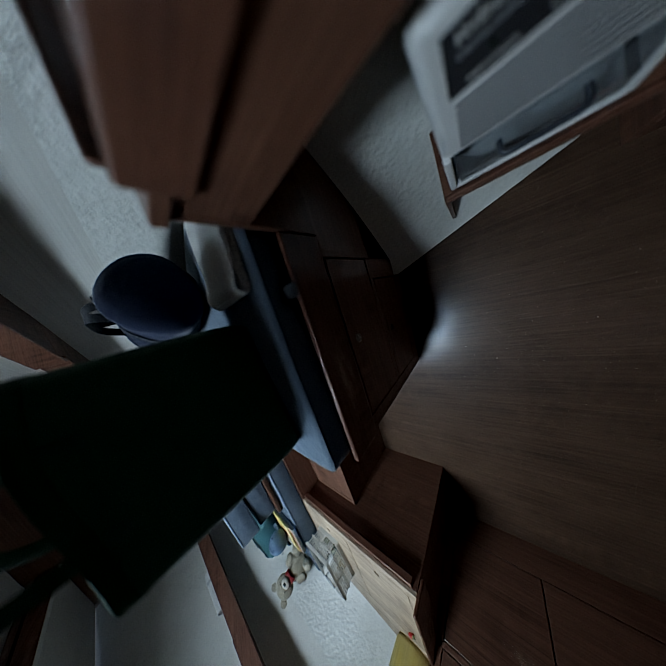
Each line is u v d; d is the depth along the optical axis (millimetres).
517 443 694
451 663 574
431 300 730
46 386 190
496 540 835
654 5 135
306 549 1051
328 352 368
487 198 510
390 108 360
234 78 105
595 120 256
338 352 392
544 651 540
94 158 155
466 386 753
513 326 587
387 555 687
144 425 237
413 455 1084
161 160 128
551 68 172
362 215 571
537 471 678
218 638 930
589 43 155
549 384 573
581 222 426
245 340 371
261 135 145
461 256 615
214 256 325
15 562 207
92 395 211
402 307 760
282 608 936
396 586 628
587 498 598
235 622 900
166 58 82
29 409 178
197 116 109
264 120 135
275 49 98
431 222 583
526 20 128
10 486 156
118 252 512
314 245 375
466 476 895
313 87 123
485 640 595
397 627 803
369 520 828
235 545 1267
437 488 871
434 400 871
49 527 164
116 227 454
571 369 527
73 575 169
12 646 713
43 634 756
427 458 1022
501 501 816
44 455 177
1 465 156
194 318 478
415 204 537
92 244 466
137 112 97
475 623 636
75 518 176
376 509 866
